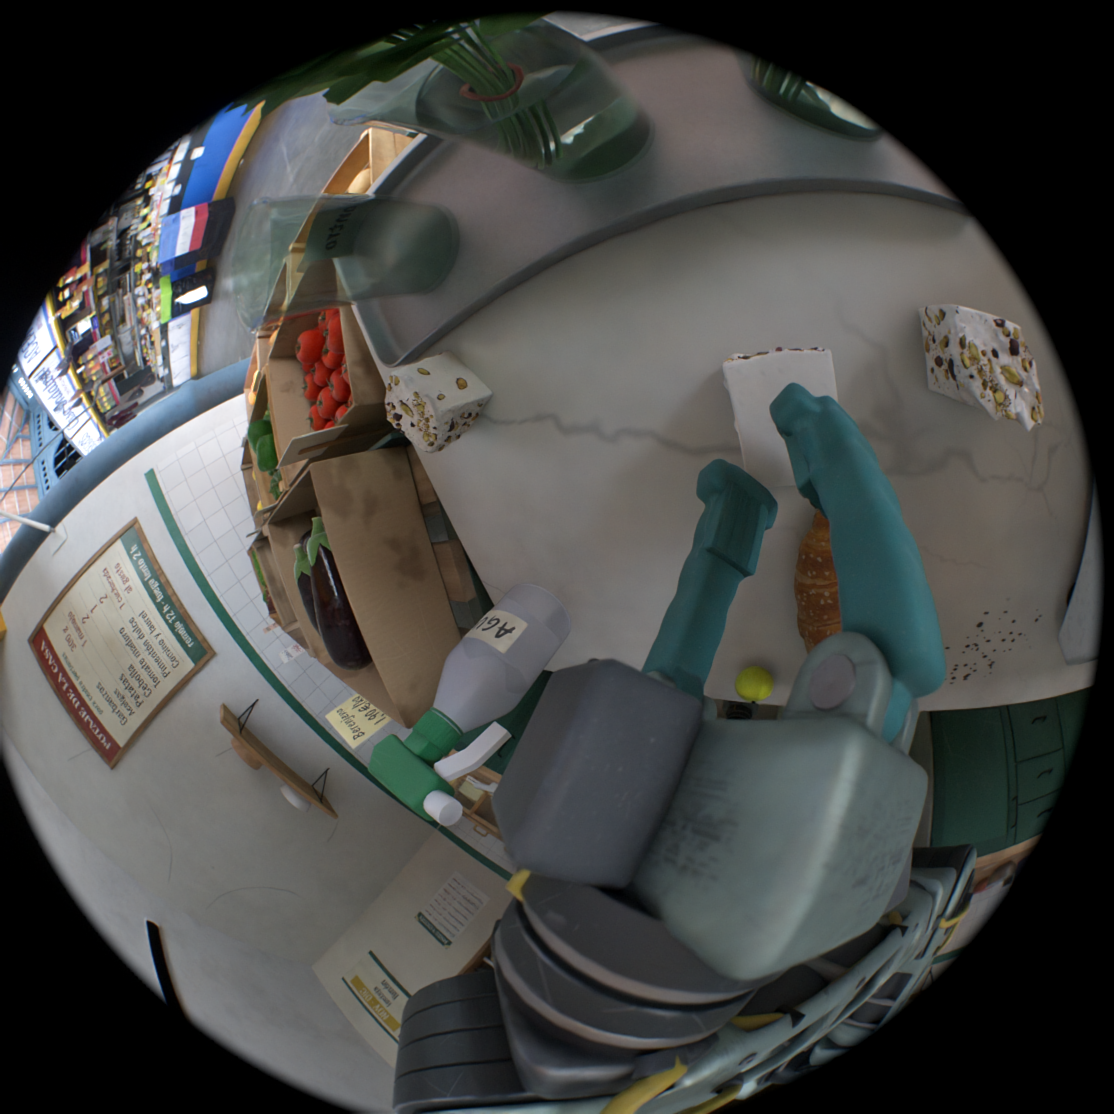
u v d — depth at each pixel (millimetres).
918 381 74
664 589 245
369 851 1410
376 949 1023
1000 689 79
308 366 497
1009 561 63
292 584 563
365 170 255
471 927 1148
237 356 2362
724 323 124
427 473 313
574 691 54
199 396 818
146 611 732
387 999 699
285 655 700
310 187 779
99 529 537
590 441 208
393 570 342
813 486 67
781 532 170
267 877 910
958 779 393
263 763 949
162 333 2073
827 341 98
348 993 692
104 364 1401
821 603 143
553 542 278
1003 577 69
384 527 333
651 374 162
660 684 51
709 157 60
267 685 1156
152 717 689
